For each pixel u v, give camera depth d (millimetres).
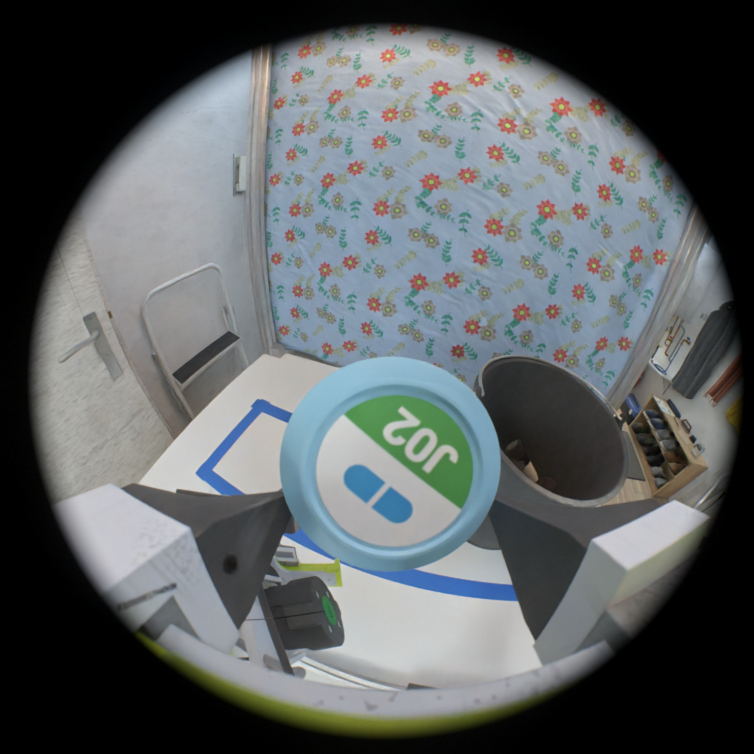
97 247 298
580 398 370
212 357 850
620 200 245
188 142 384
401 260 526
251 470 470
